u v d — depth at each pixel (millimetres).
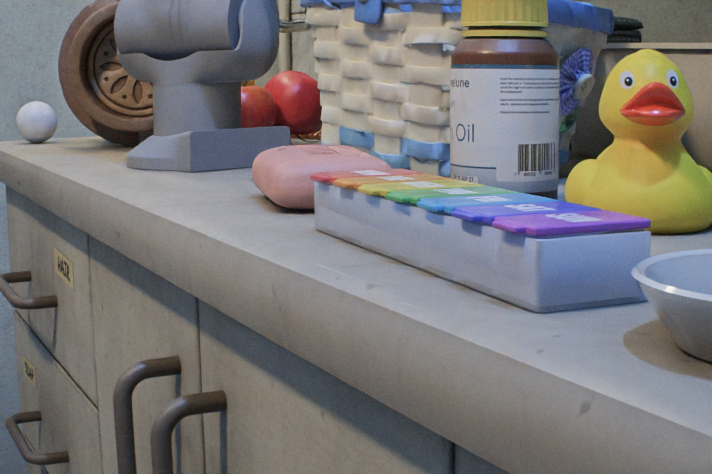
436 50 611
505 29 526
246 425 515
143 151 784
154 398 659
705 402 230
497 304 331
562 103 680
